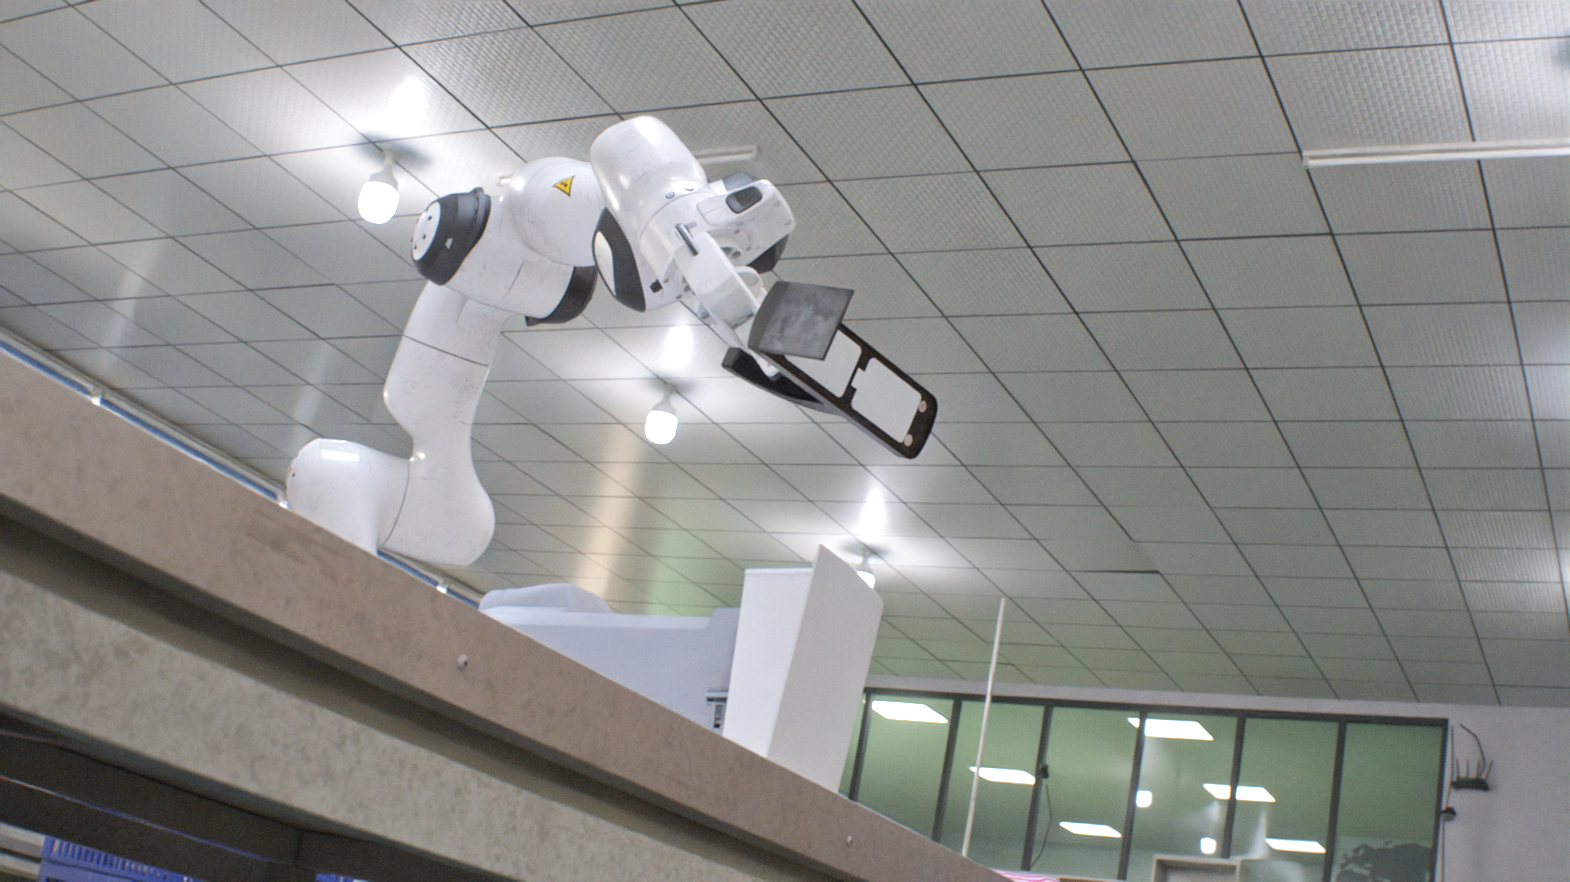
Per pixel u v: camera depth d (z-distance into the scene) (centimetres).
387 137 713.4
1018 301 752.1
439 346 205.9
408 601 86.4
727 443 990.8
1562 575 947.7
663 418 909.3
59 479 67.5
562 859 100.0
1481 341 702.9
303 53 658.9
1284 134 589.4
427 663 87.6
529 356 919.4
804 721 131.9
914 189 677.0
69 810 202.2
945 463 957.3
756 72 617.5
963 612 1235.3
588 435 1022.1
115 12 651.2
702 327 841.8
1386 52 532.6
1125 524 998.6
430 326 206.2
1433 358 726.4
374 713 91.4
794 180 687.8
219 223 827.3
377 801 86.2
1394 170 595.8
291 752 81.0
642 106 654.4
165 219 834.2
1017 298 749.5
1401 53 531.3
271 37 651.2
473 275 198.0
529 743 96.7
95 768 200.7
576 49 623.8
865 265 747.0
